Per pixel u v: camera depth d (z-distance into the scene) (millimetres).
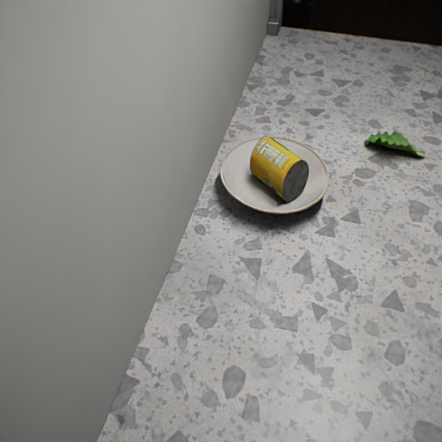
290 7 2479
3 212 370
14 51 358
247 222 918
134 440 619
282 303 779
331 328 744
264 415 643
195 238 886
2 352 394
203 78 884
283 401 658
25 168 390
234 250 865
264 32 1523
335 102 1253
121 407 651
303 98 1268
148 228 700
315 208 949
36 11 377
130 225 629
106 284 580
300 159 907
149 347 718
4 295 386
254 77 1353
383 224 916
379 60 1436
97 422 611
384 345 723
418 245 876
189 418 640
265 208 879
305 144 1112
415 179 1018
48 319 458
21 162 384
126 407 651
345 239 886
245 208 948
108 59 506
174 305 775
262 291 797
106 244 564
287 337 732
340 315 762
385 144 1068
